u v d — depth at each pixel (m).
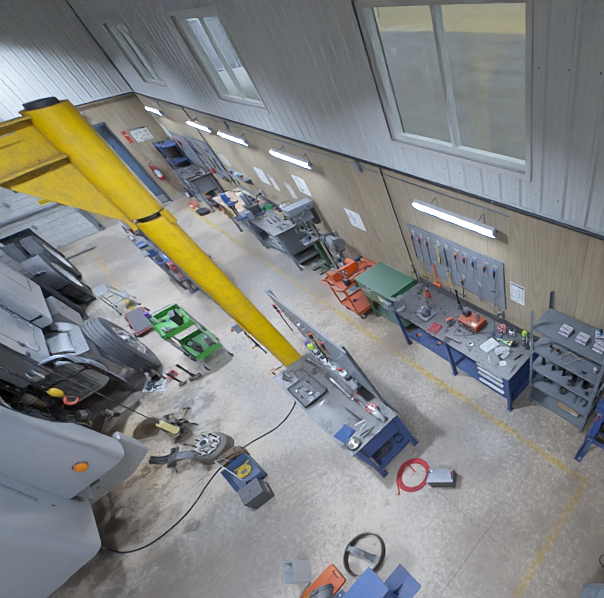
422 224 3.908
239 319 3.507
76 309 5.442
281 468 4.071
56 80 6.892
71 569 2.637
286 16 2.938
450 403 4.585
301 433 4.377
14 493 2.367
